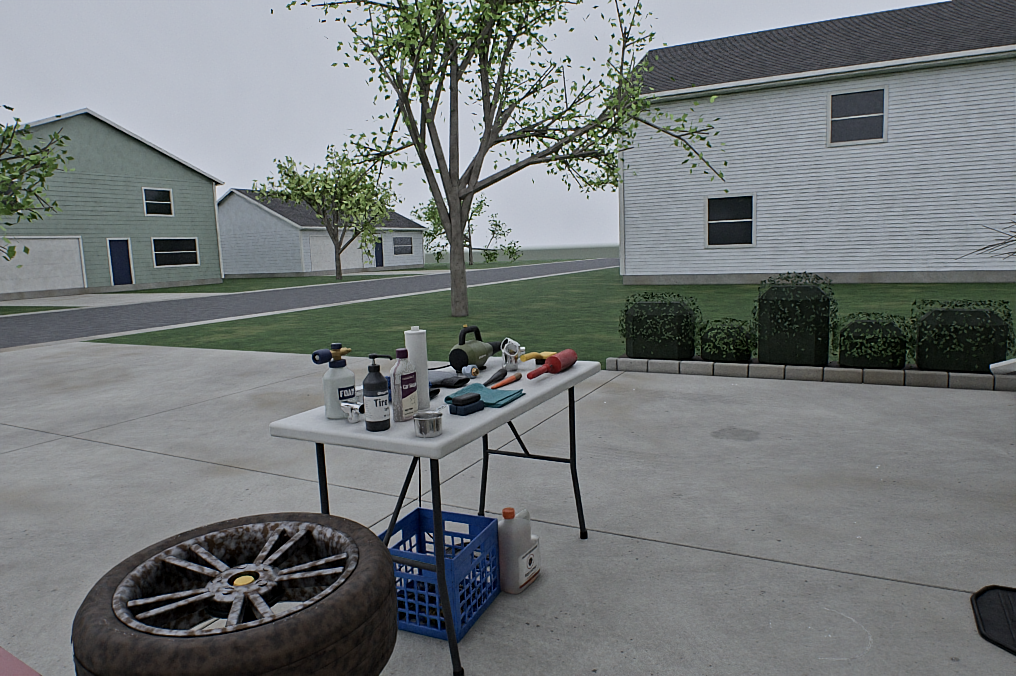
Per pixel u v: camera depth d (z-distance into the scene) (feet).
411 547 7.754
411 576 6.735
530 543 7.697
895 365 17.692
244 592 4.378
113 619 3.954
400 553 6.749
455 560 6.539
